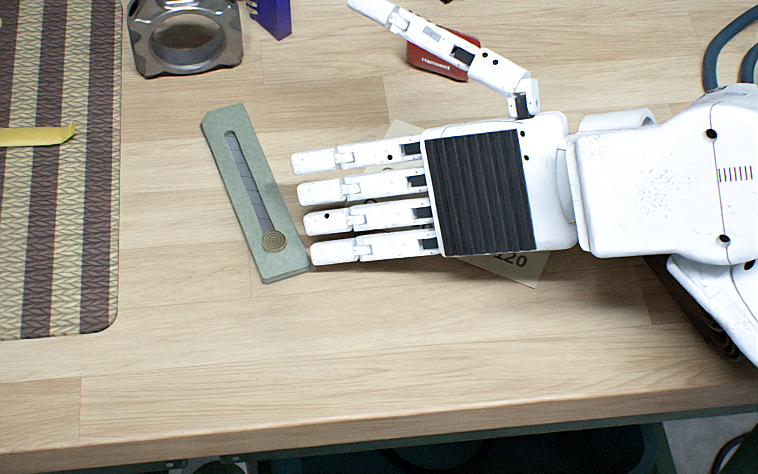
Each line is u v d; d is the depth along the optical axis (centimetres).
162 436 65.3
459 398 67.0
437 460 132.2
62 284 70.3
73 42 82.0
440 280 71.7
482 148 63.0
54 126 77.5
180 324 69.4
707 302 57.8
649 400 68.9
